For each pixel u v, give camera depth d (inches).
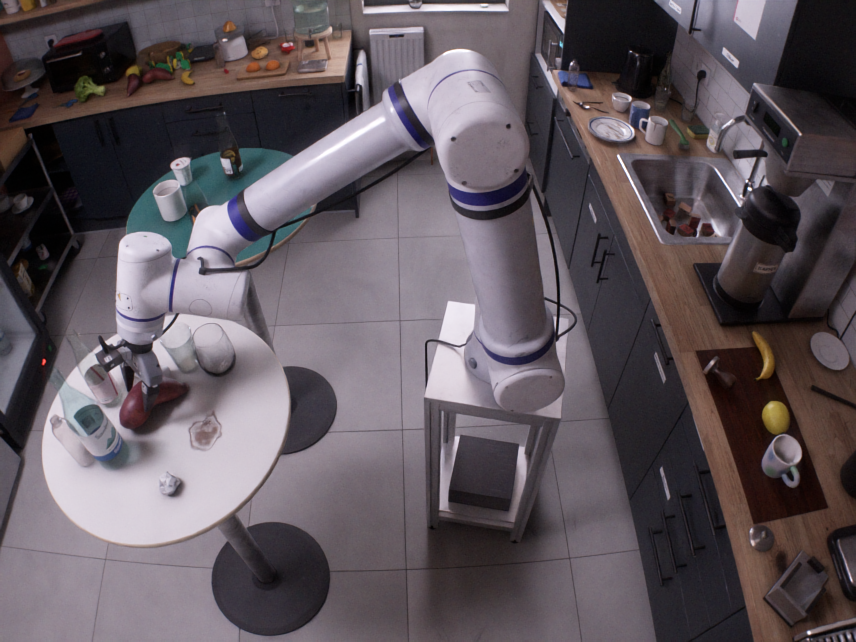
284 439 46.60
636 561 80.80
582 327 110.90
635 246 72.63
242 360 51.72
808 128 44.64
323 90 108.77
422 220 132.00
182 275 40.14
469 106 31.82
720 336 62.45
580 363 105.33
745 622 46.05
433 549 83.44
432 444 67.08
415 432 96.65
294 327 111.83
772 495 49.28
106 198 123.35
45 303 117.62
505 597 78.32
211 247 42.64
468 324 66.11
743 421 54.95
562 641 73.59
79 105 105.69
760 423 54.66
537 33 122.27
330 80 105.65
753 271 59.68
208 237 43.27
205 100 108.04
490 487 79.36
